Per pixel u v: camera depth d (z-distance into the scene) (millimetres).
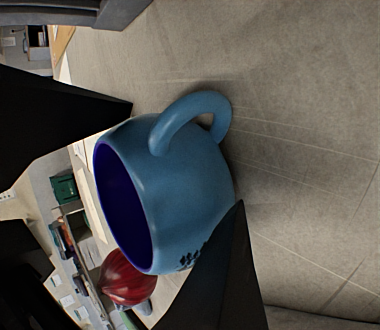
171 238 88
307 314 102
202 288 56
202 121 133
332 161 79
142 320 511
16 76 57
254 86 98
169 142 86
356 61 62
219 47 107
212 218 96
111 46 206
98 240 630
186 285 70
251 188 117
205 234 95
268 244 118
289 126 91
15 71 59
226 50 104
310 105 81
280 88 89
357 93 65
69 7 121
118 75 209
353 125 69
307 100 81
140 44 163
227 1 93
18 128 66
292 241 104
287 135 93
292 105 87
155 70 157
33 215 2736
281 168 100
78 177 589
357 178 73
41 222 2817
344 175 77
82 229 3096
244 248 63
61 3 115
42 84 64
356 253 78
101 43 226
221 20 100
